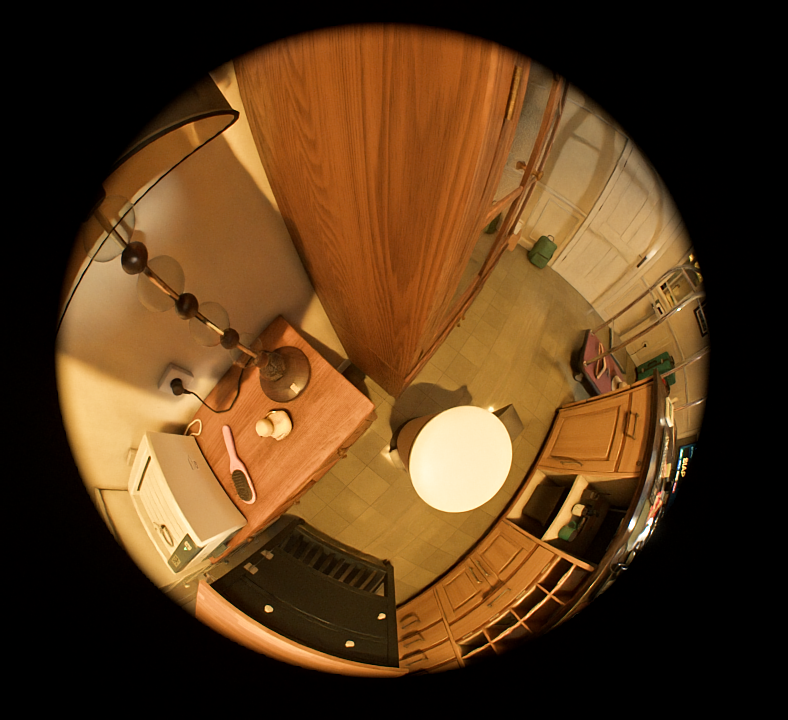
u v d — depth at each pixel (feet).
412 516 3.054
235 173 0.635
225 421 1.397
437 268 0.671
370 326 1.672
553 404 3.805
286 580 1.131
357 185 0.564
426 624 0.951
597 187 2.004
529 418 3.733
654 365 2.551
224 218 0.806
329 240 1.019
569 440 2.560
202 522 0.612
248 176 0.720
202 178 0.487
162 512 0.502
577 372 3.809
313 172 0.608
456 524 2.902
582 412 2.632
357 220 0.736
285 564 1.445
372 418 2.801
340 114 0.302
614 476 1.005
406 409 3.968
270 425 1.228
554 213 4.121
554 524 1.457
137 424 0.717
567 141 1.584
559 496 1.956
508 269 5.585
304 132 0.412
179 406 1.192
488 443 1.613
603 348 3.540
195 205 0.575
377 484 3.364
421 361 2.190
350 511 3.115
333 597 1.129
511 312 4.881
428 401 4.020
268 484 1.204
